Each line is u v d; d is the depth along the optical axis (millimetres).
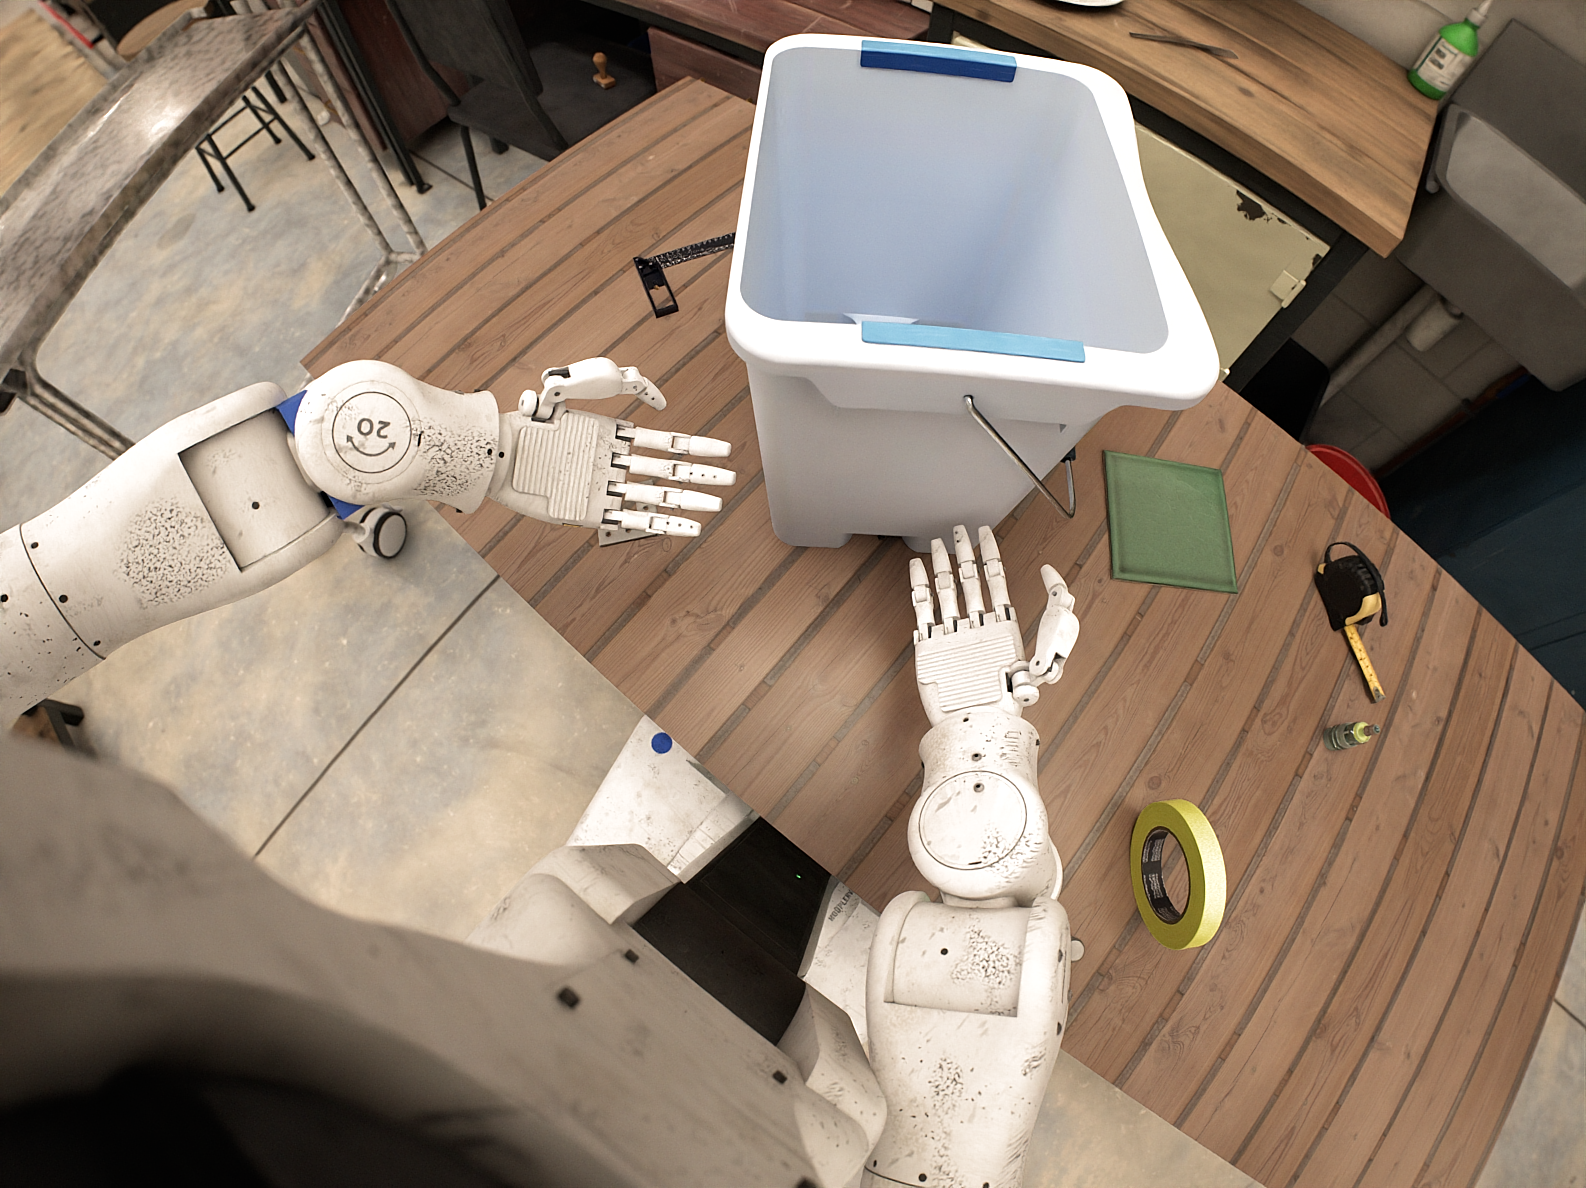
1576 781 587
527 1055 104
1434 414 1257
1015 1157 258
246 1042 62
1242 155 706
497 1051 97
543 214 815
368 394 314
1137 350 383
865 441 455
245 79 762
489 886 1190
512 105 1256
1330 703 620
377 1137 64
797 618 638
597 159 854
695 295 766
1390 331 1160
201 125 724
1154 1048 509
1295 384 1304
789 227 592
